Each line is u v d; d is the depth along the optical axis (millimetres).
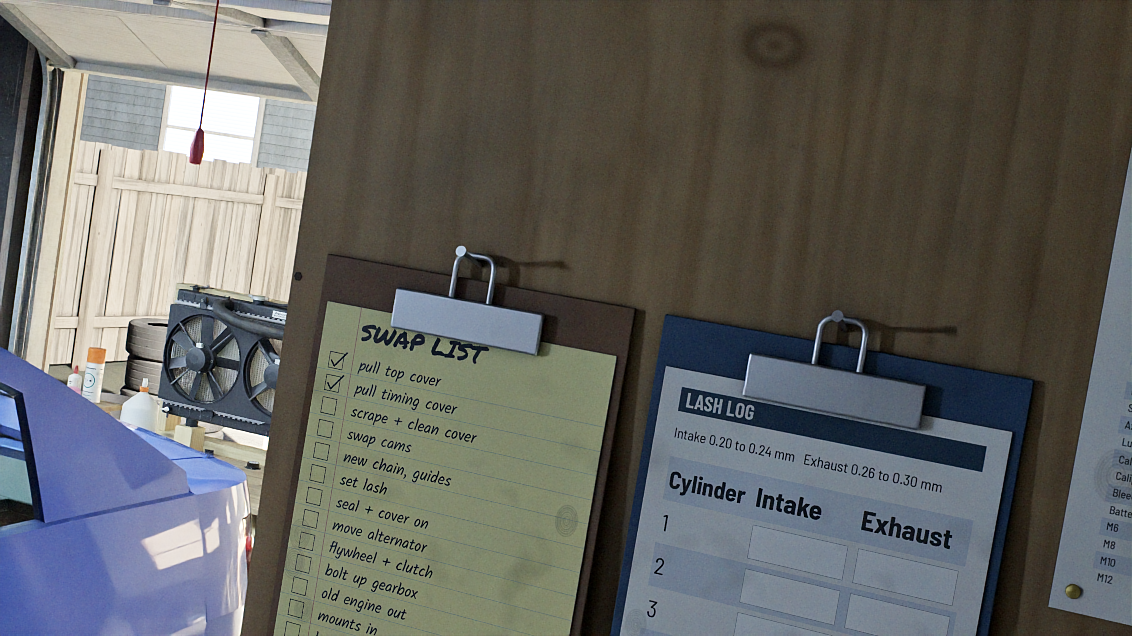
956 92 901
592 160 984
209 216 13555
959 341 901
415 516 1021
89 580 2638
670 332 961
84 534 2642
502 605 997
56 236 6112
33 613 2495
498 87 1008
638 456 974
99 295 12335
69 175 6121
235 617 3086
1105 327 871
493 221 1010
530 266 1001
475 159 1014
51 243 6091
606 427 975
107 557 2692
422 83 1028
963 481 894
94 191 12049
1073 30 877
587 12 985
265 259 14277
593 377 978
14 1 5453
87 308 12028
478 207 1014
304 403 1055
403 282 1030
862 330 914
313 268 1060
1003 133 891
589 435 978
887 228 916
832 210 928
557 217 993
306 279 1062
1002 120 891
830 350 925
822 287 931
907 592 904
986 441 890
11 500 2724
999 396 889
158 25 5357
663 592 958
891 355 912
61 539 2584
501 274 1008
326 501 1045
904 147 912
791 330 938
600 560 984
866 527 913
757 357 935
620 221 978
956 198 901
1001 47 891
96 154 11997
